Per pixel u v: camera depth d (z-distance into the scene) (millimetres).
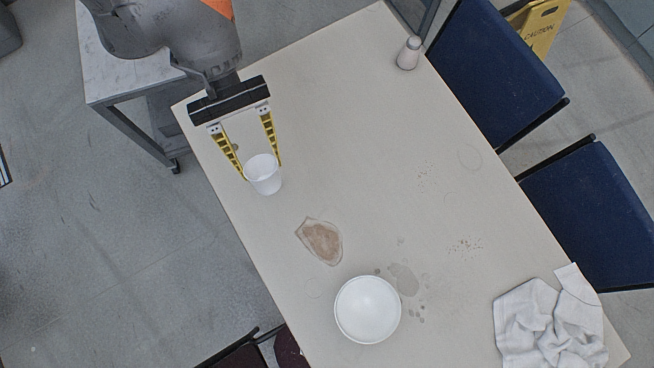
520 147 1853
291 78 1113
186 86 1566
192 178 1802
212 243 1729
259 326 1645
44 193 1778
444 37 1282
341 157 1056
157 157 1586
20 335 1617
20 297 1658
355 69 1122
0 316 1635
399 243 1001
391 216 1018
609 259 1074
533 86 1080
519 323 928
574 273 977
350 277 979
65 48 1972
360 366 927
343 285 885
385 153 1060
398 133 1075
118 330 1632
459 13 1179
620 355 932
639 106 1917
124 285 1679
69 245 1719
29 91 1910
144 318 1646
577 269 988
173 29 535
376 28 1157
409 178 1044
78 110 1883
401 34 1153
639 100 1925
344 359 931
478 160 1058
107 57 1127
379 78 1116
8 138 1845
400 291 972
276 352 1185
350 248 997
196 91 1560
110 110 1167
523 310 937
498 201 1030
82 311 1649
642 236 956
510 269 986
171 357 1608
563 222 1183
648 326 1646
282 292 969
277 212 1018
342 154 1058
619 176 970
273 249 995
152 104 1655
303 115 1085
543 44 1600
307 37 1147
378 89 1107
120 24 1015
